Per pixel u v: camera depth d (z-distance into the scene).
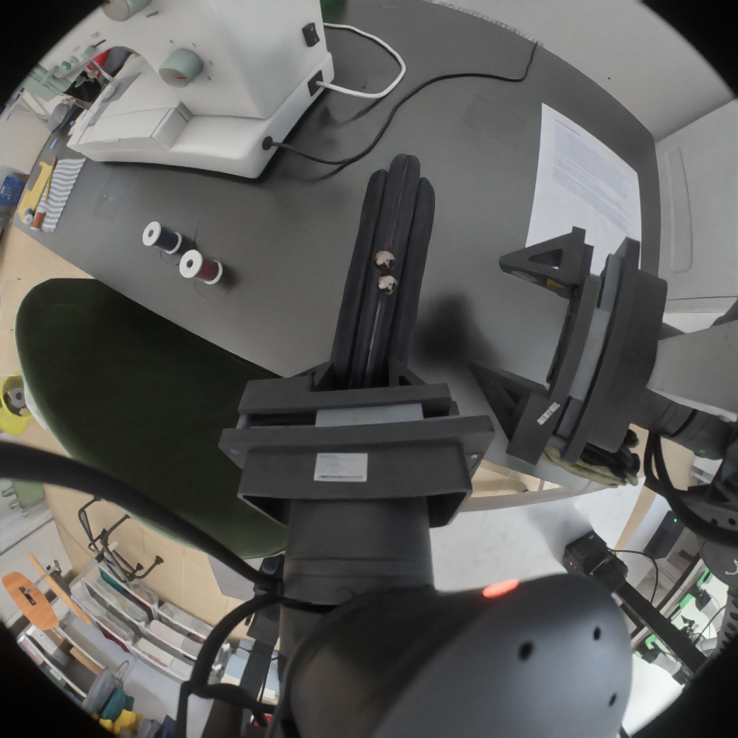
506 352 0.262
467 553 0.459
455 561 0.461
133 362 0.296
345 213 0.244
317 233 0.246
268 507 0.103
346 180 0.240
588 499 0.455
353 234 0.247
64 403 0.163
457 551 0.457
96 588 0.814
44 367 0.158
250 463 0.089
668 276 0.314
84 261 0.237
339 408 0.103
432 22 0.198
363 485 0.081
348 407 0.103
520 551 0.464
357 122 0.231
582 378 0.093
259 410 0.104
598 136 0.227
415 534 0.079
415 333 0.259
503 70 0.215
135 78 0.124
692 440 0.066
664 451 1.085
